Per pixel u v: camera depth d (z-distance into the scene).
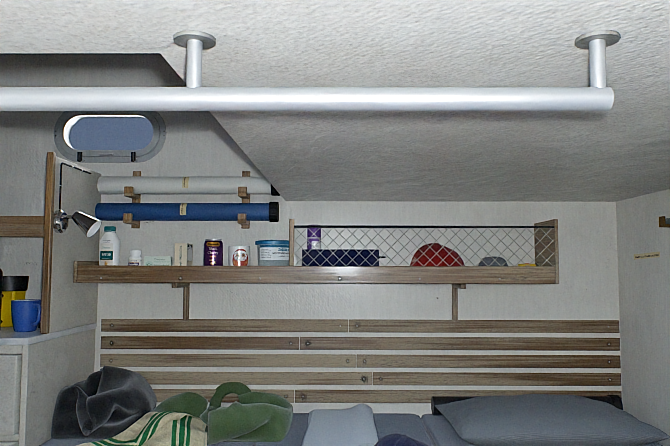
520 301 2.171
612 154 1.279
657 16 0.576
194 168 2.215
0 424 1.673
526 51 0.670
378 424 1.972
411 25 0.599
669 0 0.542
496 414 1.717
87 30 0.613
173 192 2.146
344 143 1.171
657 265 1.905
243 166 2.214
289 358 2.155
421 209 2.198
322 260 2.009
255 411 1.759
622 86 0.799
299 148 1.221
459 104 0.616
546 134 1.088
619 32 0.616
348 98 0.615
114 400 1.796
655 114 0.944
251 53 0.678
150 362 2.158
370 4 0.551
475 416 1.720
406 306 2.173
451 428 1.924
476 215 2.195
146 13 0.572
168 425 1.751
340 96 0.614
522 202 2.197
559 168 1.461
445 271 1.967
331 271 1.970
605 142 1.156
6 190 2.214
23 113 2.235
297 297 2.178
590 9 0.561
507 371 2.153
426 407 2.146
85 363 2.085
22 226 2.018
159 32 0.618
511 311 2.169
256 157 1.322
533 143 1.167
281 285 2.181
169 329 2.166
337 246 2.190
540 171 1.507
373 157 1.319
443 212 2.197
